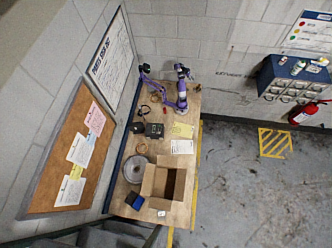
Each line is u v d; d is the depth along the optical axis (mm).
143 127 1546
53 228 736
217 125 2562
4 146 482
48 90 630
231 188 2159
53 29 607
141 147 1548
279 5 1009
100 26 921
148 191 1255
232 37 1284
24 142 551
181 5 1127
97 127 1015
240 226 1963
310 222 1925
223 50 1410
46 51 592
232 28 1216
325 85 1213
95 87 957
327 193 2053
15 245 496
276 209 2018
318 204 2006
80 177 895
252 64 1492
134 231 1253
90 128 938
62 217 795
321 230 1877
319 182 2120
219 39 1321
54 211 715
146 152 1525
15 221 538
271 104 1987
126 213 1311
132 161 1480
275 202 2053
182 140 1556
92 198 1055
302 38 1166
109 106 1153
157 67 1737
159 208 1173
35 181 590
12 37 126
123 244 905
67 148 763
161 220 1279
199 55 1505
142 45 1504
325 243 1814
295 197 2062
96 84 948
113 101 1211
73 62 753
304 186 2112
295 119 1927
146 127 1514
